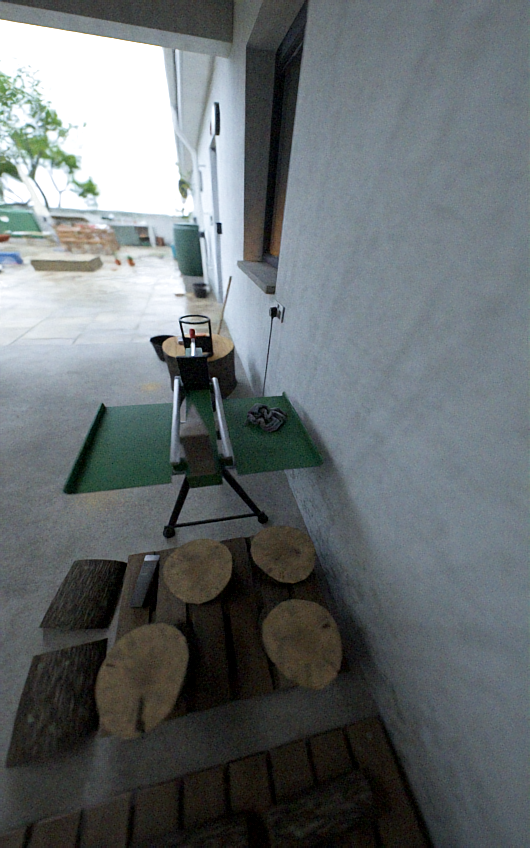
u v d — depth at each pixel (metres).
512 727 0.388
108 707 0.584
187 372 0.987
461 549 0.432
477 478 0.389
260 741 0.734
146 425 0.922
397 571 0.608
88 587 0.938
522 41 0.277
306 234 0.836
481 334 0.356
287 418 0.985
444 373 0.420
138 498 1.337
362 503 0.721
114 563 1.028
